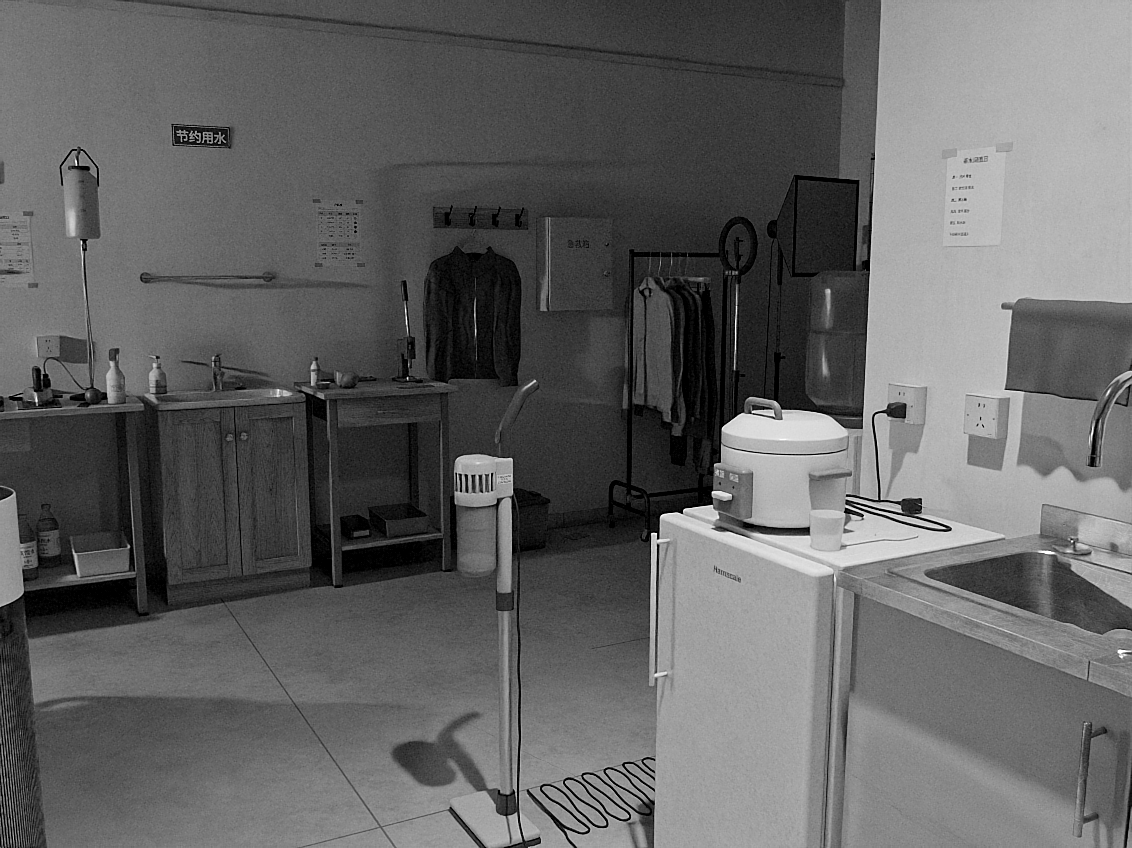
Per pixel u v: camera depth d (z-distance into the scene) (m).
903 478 2.423
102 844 2.509
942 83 2.240
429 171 4.963
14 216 4.165
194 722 3.189
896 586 1.746
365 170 4.816
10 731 1.907
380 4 4.742
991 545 2.002
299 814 2.656
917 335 2.355
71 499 4.413
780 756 1.967
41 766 2.899
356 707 3.304
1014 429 2.146
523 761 2.947
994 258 2.158
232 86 4.490
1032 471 2.115
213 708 3.291
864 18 5.884
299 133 4.652
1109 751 1.437
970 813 1.661
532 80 5.148
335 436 4.430
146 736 3.091
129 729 3.137
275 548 4.415
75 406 3.948
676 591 2.236
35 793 1.982
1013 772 1.582
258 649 3.800
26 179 4.167
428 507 5.201
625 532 5.481
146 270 4.429
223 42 4.447
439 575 4.716
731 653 2.079
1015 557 1.946
